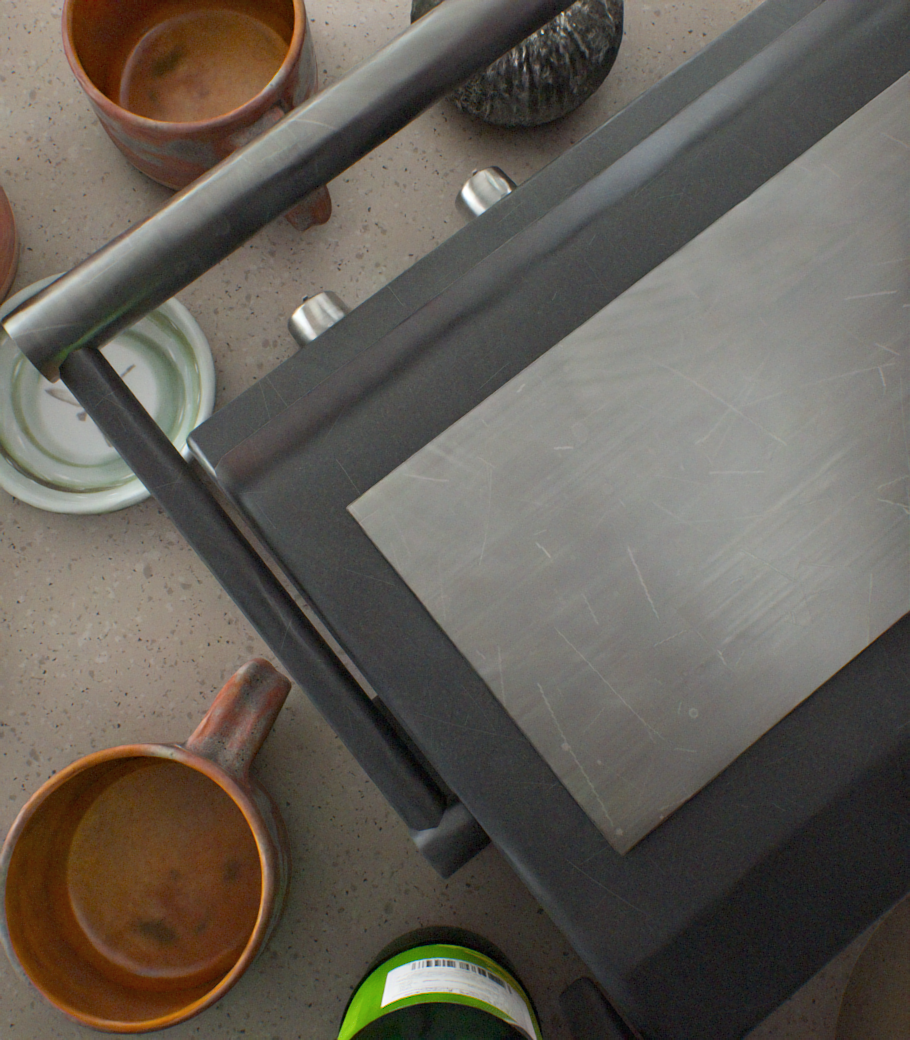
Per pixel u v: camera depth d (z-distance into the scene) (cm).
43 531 45.8
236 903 42.8
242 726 39.7
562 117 49.1
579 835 32.6
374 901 43.5
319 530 34.1
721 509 34.2
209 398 44.4
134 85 48.5
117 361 46.2
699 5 50.1
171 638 45.1
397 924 43.4
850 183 36.0
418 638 33.6
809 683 33.3
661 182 36.3
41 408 45.8
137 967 42.4
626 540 34.0
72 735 44.5
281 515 34.2
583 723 33.0
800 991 43.1
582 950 32.4
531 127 49.0
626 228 35.9
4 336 45.3
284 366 41.8
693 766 32.9
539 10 35.9
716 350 35.0
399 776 33.7
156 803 43.4
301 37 43.3
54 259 47.8
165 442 34.4
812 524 34.1
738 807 32.8
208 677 44.9
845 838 33.0
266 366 47.1
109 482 45.0
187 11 49.0
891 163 36.1
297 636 33.9
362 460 34.5
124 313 34.1
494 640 33.4
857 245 35.7
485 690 33.3
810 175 36.0
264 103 43.0
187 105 48.4
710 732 33.0
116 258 33.7
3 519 45.9
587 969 43.2
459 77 35.8
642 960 32.1
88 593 45.4
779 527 34.1
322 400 35.8
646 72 49.5
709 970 32.4
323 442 34.7
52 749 44.4
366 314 42.1
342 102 34.6
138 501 43.8
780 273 35.5
